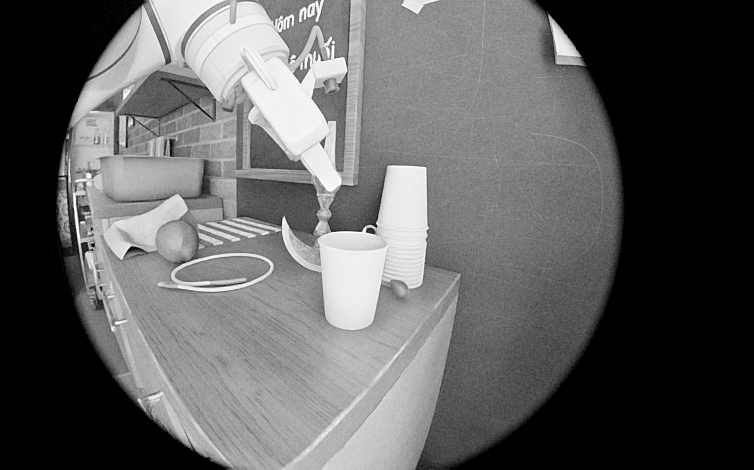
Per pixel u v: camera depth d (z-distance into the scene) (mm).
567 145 316
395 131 486
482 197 399
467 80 395
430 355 334
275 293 331
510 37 344
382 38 483
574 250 320
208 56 209
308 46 245
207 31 198
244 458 119
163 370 179
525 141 352
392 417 246
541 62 322
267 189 766
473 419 423
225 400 161
